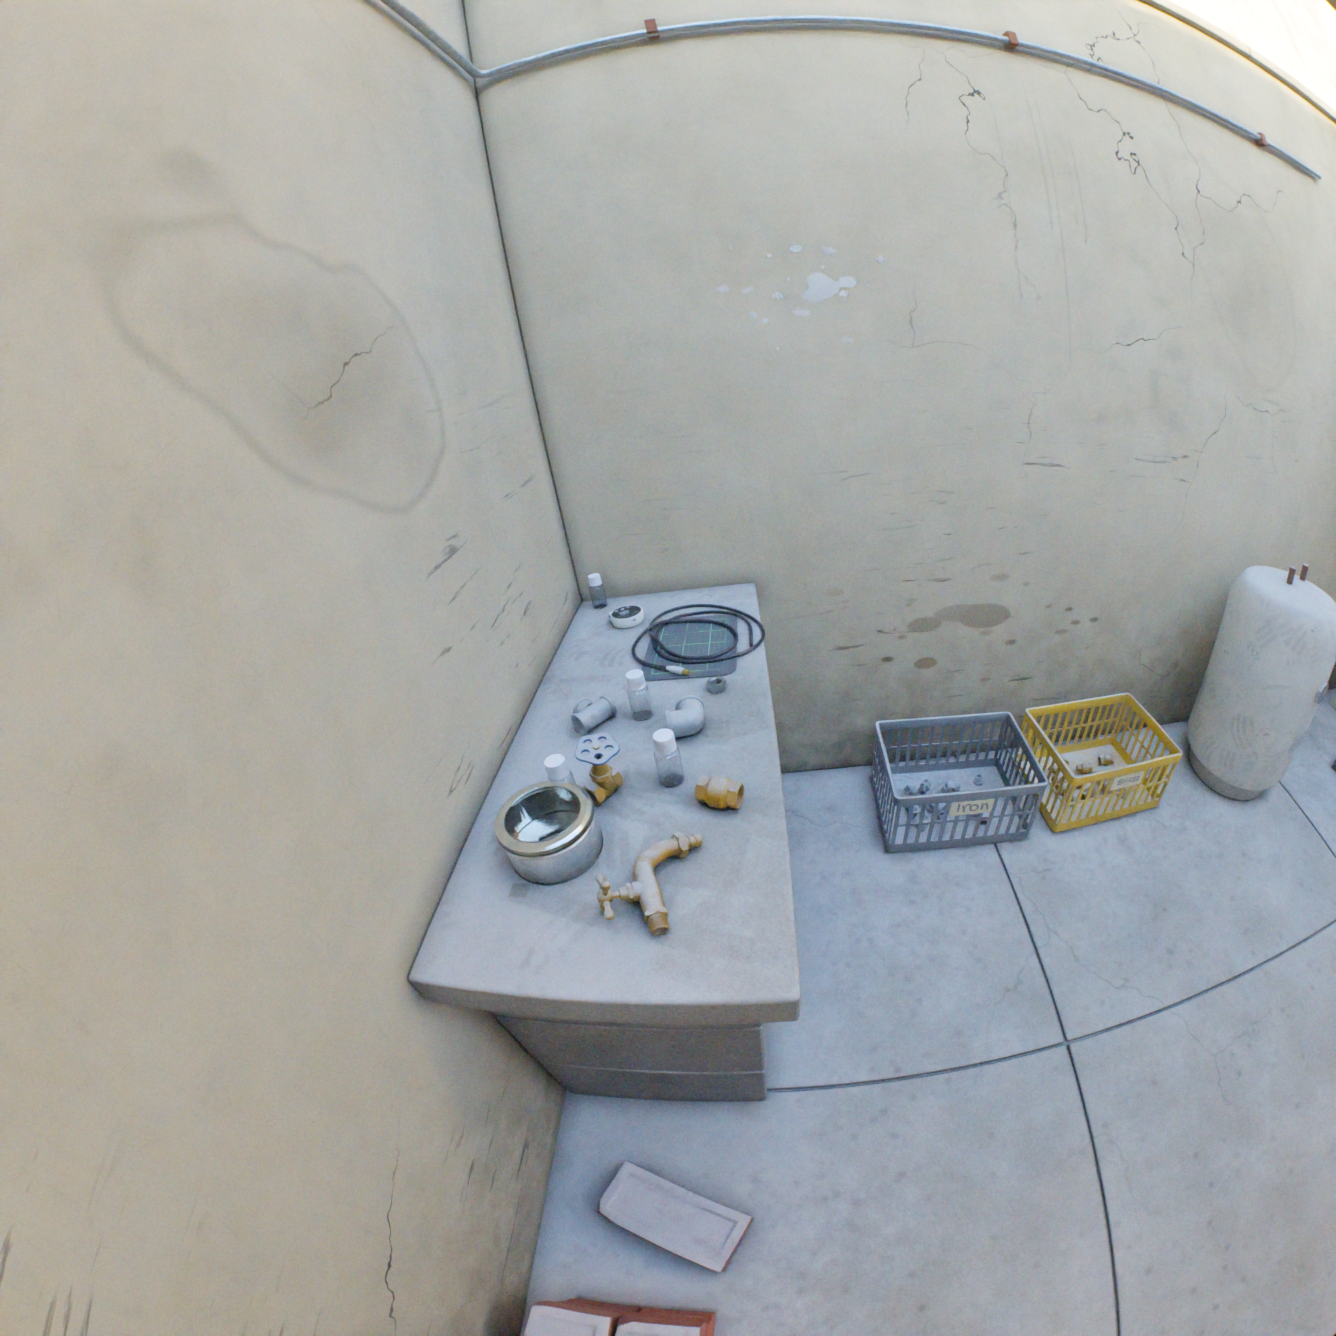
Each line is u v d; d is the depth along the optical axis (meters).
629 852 0.657
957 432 1.057
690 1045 0.675
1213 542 1.058
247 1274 0.171
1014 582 1.224
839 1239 0.569
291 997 0.363
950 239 0.831
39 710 0.192
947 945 1.031
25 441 0.167
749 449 1.138
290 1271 0.211
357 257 0.493
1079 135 0.603
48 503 0.194
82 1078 0.148
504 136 0.785
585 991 0.500
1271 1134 0.340
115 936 0.218
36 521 0.186
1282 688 0.832
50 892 0.178
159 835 0.276
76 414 0.204
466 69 0.629
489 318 0.883
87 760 0.226
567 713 0.944
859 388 1.039
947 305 0.912
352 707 0.521
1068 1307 0.301
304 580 0.459
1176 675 1.293
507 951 0.551
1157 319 0.802
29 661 0.187
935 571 1.238
